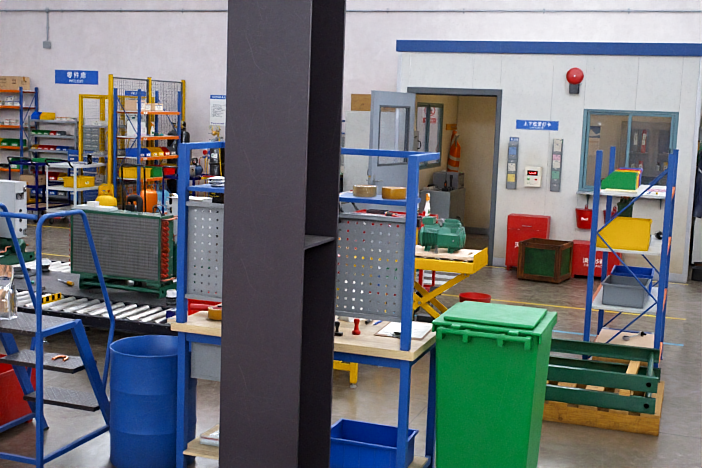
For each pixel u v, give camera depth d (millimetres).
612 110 11108
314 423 4140
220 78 16066
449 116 14251
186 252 4551
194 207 4519
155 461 4813
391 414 5884
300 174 3643
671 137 10927
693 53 10717
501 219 11681
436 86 11778
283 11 3595
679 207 10968
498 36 14424
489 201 14660
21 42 17336
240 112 3700
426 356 7303
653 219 11079
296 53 3595
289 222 3680
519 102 11456
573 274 11099
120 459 4850
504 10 14327
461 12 14574
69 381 6321
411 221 4135
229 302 3806
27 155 17557
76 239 8006
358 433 4753
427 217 7753
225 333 3827
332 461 4516
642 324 8723
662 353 7669
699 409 6218
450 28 14658
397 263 4206
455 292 9934
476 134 14617
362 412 5902
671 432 5740
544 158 11427
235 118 3710
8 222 4964
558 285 10566
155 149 14816
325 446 4134
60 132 17084
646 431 5677
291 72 3611
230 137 3726
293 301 3710
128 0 16499
